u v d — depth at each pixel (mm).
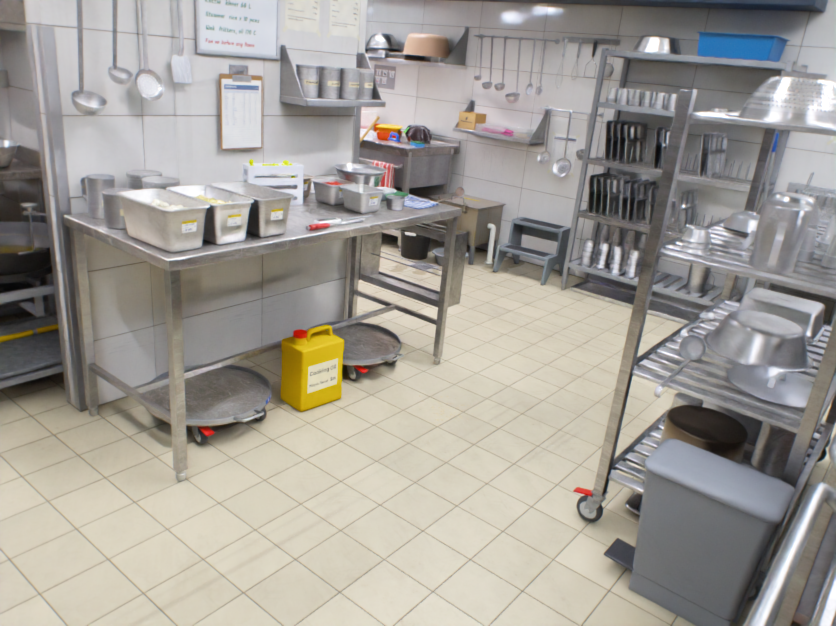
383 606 1983
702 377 2247
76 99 2399
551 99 5233
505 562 2208
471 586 2092
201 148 2910
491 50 5372
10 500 2271
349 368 3312
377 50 5808
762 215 1952
